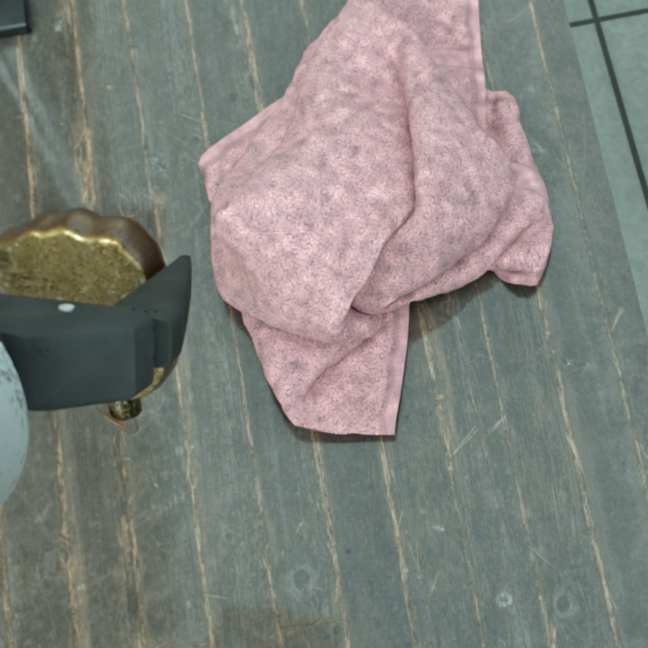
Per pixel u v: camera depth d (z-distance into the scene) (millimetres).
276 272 930
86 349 529
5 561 930
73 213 620
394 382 964
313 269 930
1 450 470
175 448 956
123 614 919
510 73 1054
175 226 1011
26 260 628
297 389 942
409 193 947
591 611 923
